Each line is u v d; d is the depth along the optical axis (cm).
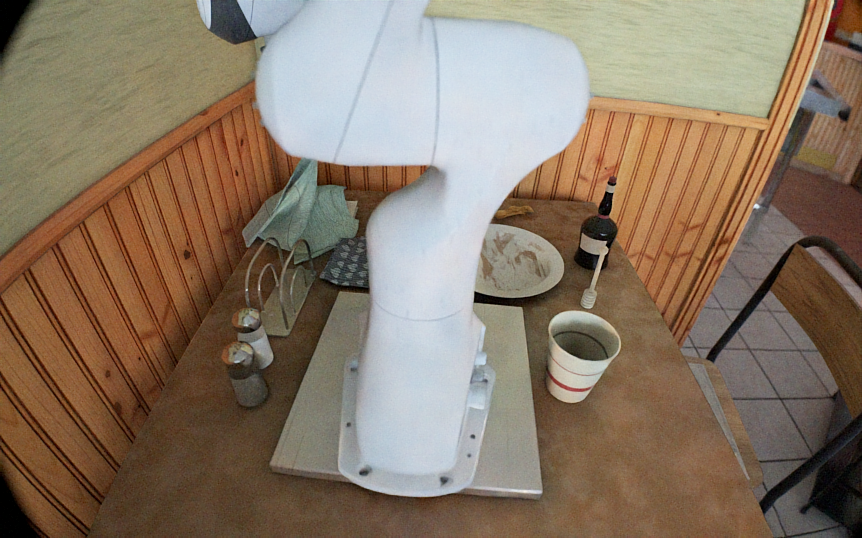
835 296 68.2
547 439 48.0
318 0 25.3
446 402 40.3
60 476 40.6
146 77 52.6
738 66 82.2
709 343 165.8
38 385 38.4
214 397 49.6
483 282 70.0
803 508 107.6
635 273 75.2
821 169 333.6
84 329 45.4
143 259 55.8
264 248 74.9
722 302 187.6
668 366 57.7
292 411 47.0
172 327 63.5
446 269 36.9
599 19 79.0
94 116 44.4
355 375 50.5
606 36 80.7
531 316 64.6
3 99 31.4
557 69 29.3
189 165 65.3
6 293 34.4
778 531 104.7
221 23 44.6
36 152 36.9
